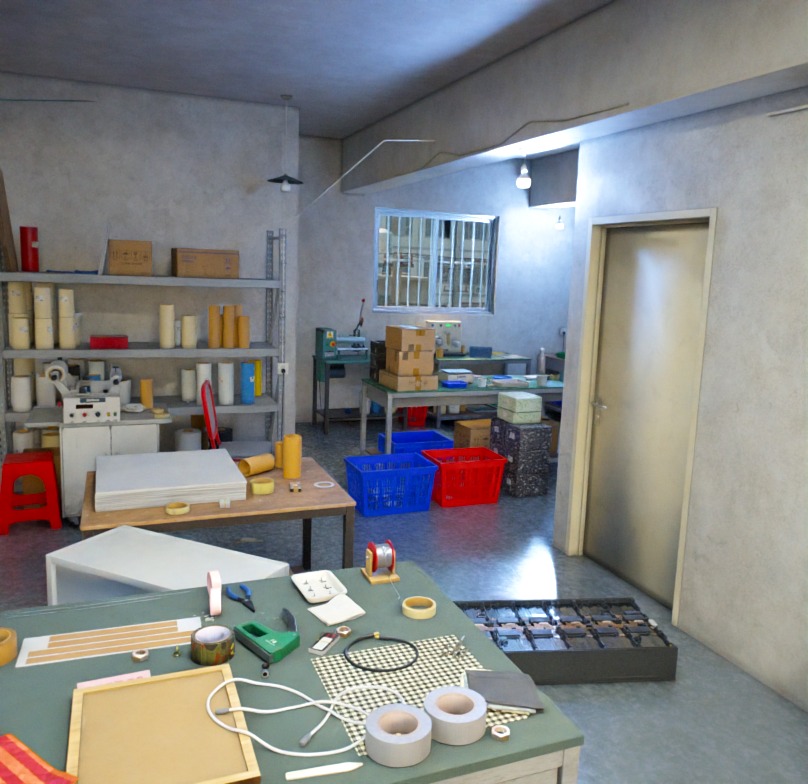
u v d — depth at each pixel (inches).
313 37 177.87
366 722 56.30
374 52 188.30
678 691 127.22
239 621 75.37
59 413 196.56
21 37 187.41
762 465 129.96
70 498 188.97
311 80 219.51
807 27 106.18
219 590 76.20
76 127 233.20
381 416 318.66
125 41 187.31
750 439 132.29
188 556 101.07
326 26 169.28
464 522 208.28
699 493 144.19
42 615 74.99
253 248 259.88
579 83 157.85
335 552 182.81
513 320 365.23
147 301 249.13
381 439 256.67
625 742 112.71
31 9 165.59
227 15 164.40
